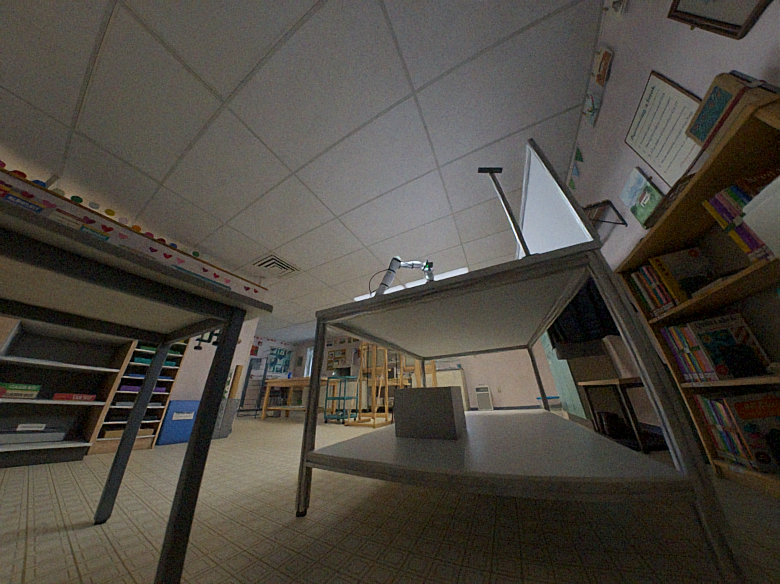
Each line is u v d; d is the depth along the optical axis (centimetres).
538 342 428.5
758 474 50.9
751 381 51.5
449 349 214.8
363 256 298.1
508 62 117.0
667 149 86.9
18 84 106.1
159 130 142.1
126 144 147.7
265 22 99.9
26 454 98.1
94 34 93.8
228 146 157.2
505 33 105.4
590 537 51.7
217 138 151.2
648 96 87.2
